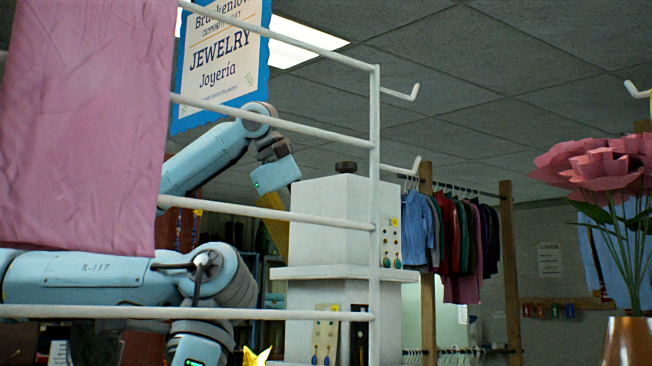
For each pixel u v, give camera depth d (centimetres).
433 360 420.4
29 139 48.6
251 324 764.9
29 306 47.6
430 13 304.2
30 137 48.6
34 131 48.9
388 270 106.9
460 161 584.5
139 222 52.9
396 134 503.6
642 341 95.9
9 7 307.8
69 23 52.3
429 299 431.6
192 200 57.4
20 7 50.5
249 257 828.0
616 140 102.8
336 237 106.0
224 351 70.0
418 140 519.0
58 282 77.0
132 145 54.3
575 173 103.2
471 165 598.3
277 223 125.3
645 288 317.6
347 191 106.7
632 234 326.9
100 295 75.7
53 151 49.4
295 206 114.0
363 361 100.7
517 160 575.8
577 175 102.0
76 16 52.9
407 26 317.2
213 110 60.8
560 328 554.8
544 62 358.5
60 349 610.4
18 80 49.2
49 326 624.4
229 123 130.5
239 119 129.3
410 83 394.1
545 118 456.6
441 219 424.3
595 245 339.4
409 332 852.9
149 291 74.1
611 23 311.1
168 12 58.5
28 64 49.7
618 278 327.2
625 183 95.7
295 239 112.3
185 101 58.9
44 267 78.9
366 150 552.8
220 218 812.5
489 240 460.7
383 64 365.9
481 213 463.7
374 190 71.8
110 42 54.8
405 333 857.3
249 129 128.4
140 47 56.3
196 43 203.9
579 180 97.9
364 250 106.8
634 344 96.1
